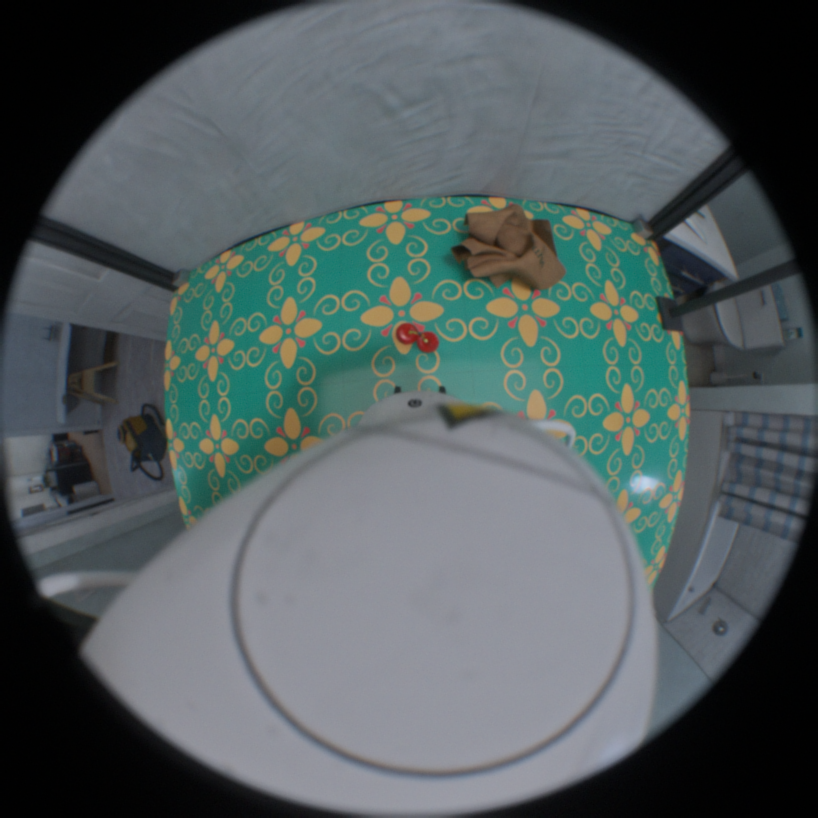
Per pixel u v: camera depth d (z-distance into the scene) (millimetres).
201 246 298
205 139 103
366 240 314
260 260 331
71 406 1084
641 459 279
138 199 120
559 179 227
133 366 1474
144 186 109
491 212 241
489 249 246
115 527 545
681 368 265
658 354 272
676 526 907
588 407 289
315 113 130
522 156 199
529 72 65
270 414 330
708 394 743
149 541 639
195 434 348
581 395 290
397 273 311
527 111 122
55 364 770
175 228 222
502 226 251
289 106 109
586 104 79
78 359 1168
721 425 648
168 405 357
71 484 1221
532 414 297
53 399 767
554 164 198
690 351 1024
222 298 339
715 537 724
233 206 243
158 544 652
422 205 305
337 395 320
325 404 322
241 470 338
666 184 133
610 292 280
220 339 340
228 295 338
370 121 156
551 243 265
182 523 908
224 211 246
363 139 185
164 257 269
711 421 735
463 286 303
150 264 258
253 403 333
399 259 310
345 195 285
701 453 804
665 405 272
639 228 250
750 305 426
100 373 1581
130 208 122
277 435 330
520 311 296
